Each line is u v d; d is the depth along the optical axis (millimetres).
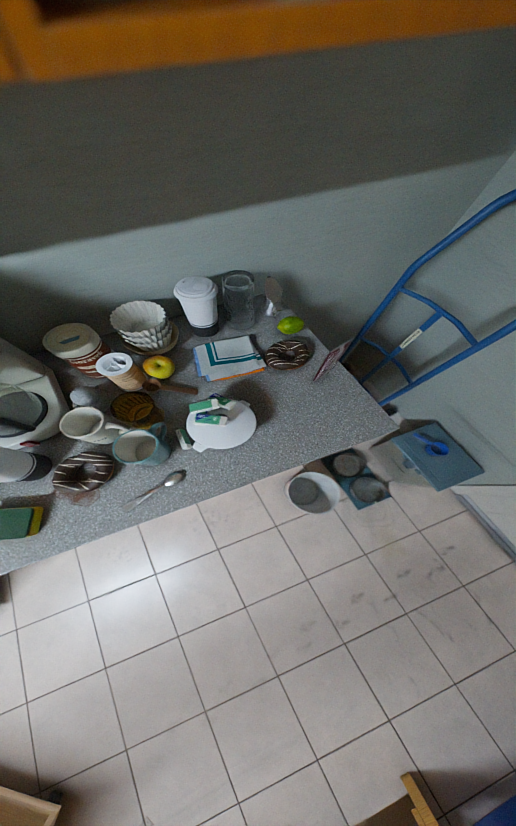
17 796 861
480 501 1241
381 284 949
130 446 523
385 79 402
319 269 758
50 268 495
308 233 624
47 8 147
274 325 712
